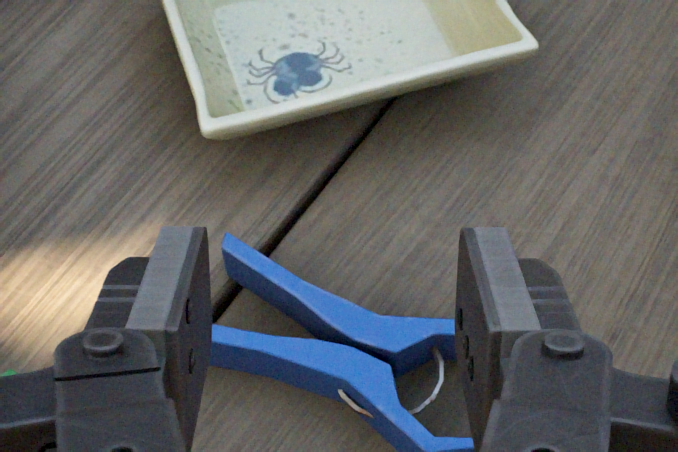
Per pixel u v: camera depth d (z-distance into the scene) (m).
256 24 0.381
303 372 0.302
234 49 0.375
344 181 0.351
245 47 0.375
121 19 0.391
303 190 0.350
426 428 0.305
